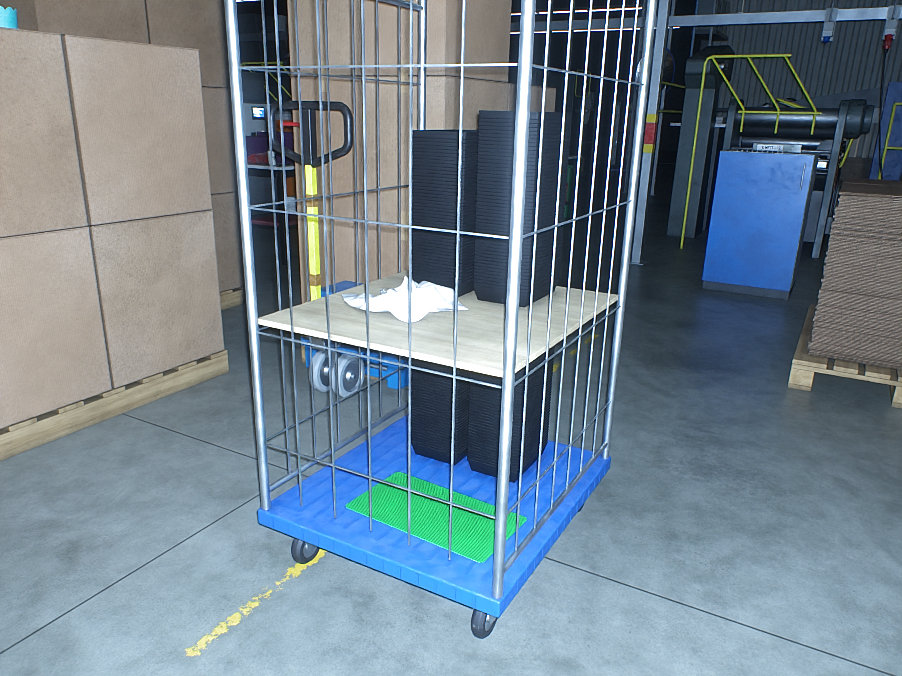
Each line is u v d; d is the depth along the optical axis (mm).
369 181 3005
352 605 1784
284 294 4753
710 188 7766
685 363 3609
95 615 1727
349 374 3027
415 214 1919
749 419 2953
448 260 1906
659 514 2228
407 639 1674
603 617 1764
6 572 1876
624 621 1752
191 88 2879
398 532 1762
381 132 2910
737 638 1704
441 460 2120
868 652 1669
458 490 1966
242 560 1950
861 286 3157
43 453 2517
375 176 2983
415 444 2140
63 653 1605
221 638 1662
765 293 5001
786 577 1936
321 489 1953
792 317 4505
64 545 1997
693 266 5986
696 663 1622
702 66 6759
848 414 3028
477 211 1824
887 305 3122
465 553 1680
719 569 1963
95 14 3328
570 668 1598
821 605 1827
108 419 2802
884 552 2060
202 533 2069
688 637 1703
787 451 2675
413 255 1958
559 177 1428
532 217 1754
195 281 3071
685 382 3349
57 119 2421
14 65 2270
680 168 7325
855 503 2321
